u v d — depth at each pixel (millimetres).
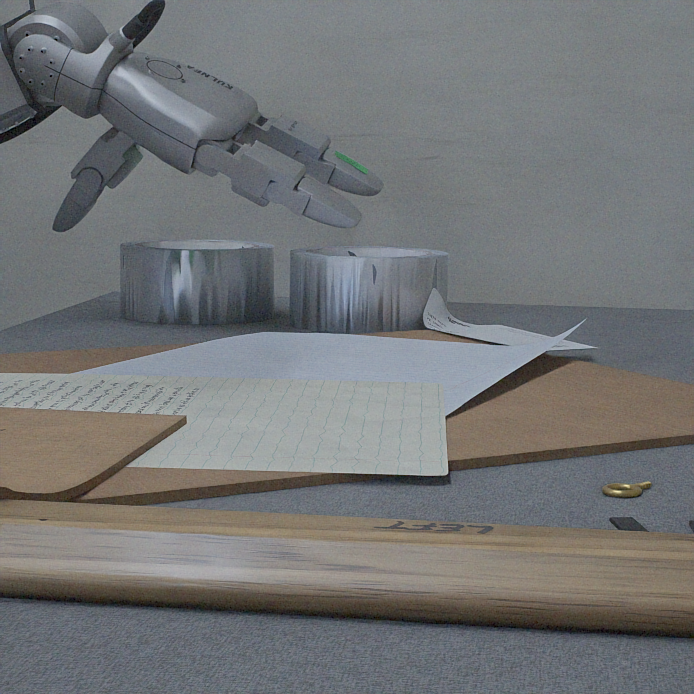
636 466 621
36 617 418
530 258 1305
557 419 696
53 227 1034
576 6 1274
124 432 631
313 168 998
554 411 716
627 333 1035
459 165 1303
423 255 1029
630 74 1275
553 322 1088
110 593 426
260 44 1312
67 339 958
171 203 1340
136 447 602
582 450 638
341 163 999
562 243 1300
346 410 705
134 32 957
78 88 965
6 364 827
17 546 439
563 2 1275
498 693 368
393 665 386
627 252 1293
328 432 654
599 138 1285
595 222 1294
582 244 1297
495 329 1039
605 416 706
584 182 1291
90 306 1134
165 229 1344
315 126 1315
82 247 1356
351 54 1303
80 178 1010
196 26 1318
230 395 739
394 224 1316
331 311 1009
